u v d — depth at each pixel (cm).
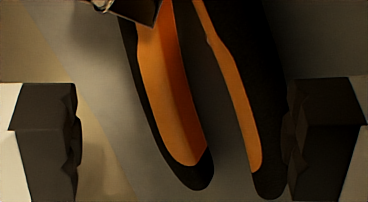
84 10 21.1
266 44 17.1
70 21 21.8
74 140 11.1
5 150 9.6
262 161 19.4
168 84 19.3
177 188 26.0
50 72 24.8
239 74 17.3
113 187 29.5
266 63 17.2
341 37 17.3
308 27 17.5
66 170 10.4
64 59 23.6
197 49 20.1
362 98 9.7
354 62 17.7
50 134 9.7
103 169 28.7
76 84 24.4
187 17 19.2
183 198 26.3
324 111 9.5
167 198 26.8
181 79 20.1
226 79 17.7
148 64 18.7
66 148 10.0
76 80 24.2
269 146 18.9
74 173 10.8
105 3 15.4
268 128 18.4
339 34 17.2
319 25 17.3
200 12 16.4
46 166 10.2
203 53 20.1
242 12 16.1
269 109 17.9
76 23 21.7
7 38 24.4
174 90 19.7
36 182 10.5
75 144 11.2
